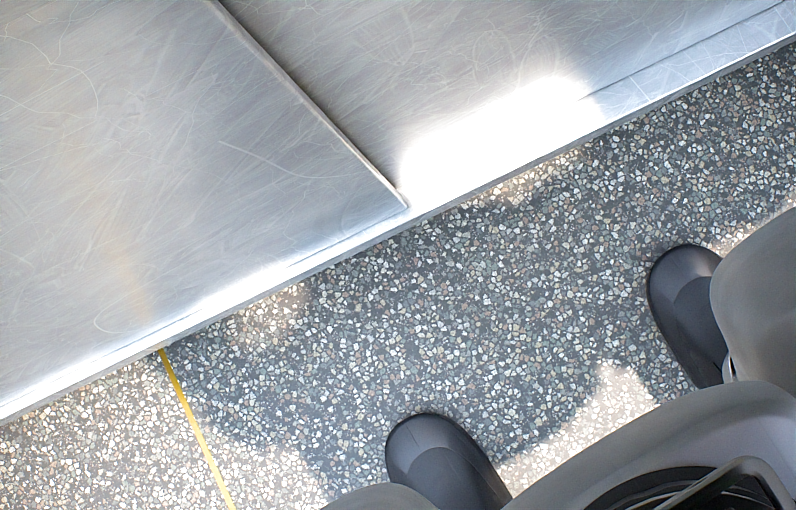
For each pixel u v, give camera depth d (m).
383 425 1.262
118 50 0.566
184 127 0.696
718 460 0.481
